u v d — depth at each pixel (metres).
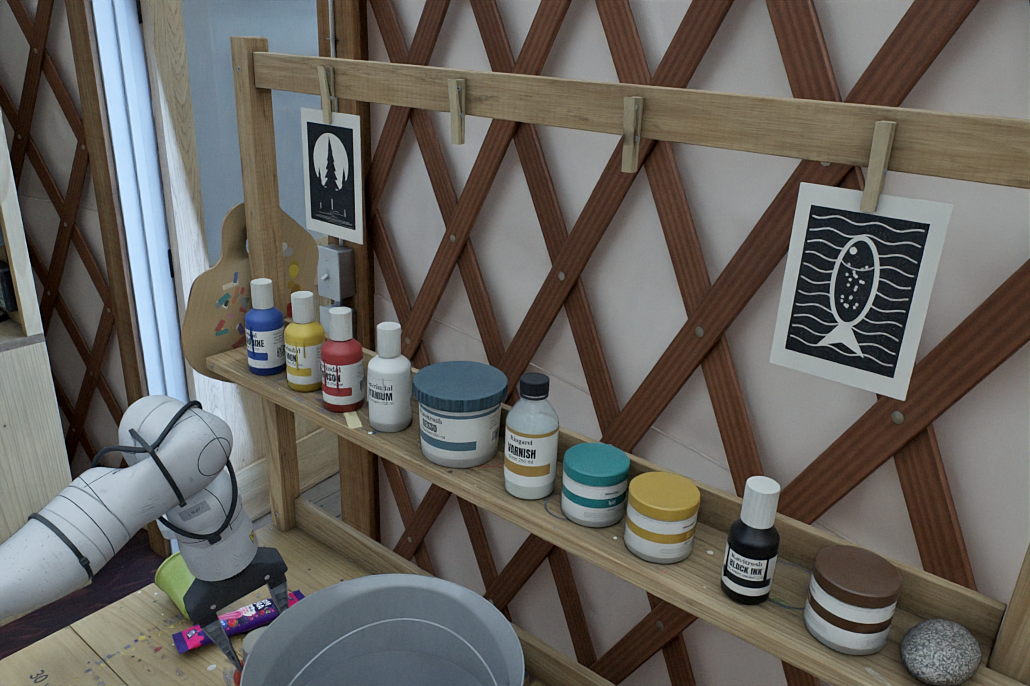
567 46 1.282
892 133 0.659
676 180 1.125
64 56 2.383
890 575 0.727
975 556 0.888
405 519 1.965
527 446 0.916
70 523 0.655
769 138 0.730
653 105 0.794
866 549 0.805
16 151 2.563
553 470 0.945
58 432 2.451
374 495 2.068
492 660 0.893
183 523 0.780
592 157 1.290
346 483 2.006
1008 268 0.808
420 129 1.571
